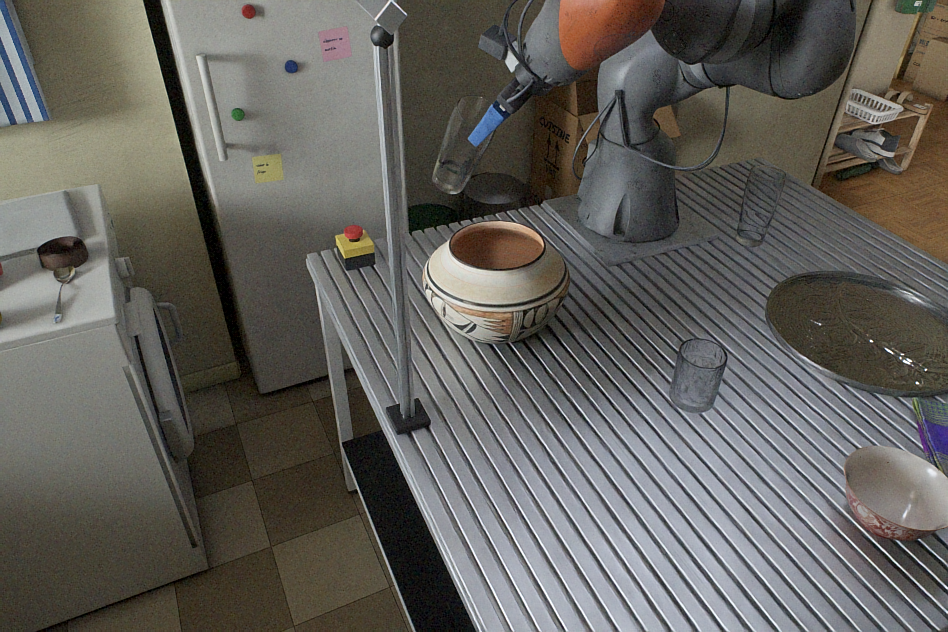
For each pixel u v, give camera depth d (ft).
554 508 3.489
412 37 8.274
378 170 6.780
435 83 8.720
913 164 12.728
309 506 6.694
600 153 5.362
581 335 4.559
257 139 6.110
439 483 3.603
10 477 4.767
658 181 5.206
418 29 8.252
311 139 6.320
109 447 4.976
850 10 3.514
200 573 6.127
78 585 5.564
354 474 6.050
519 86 3.446
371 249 5.089
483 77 8.958
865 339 4.549
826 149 10.882
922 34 15.609
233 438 7.359
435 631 4.957
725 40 3.274
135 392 4.821
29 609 5.483
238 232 6.511
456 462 3.713
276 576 6.112
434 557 5.422
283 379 7.687
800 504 3.526
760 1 3.255
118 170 6.297
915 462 3.449
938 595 3.143
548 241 5.502
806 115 10.150
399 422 3.881
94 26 5.618
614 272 5.136
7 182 5.966
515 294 4.089
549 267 4.254
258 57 5.742
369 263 5.150
